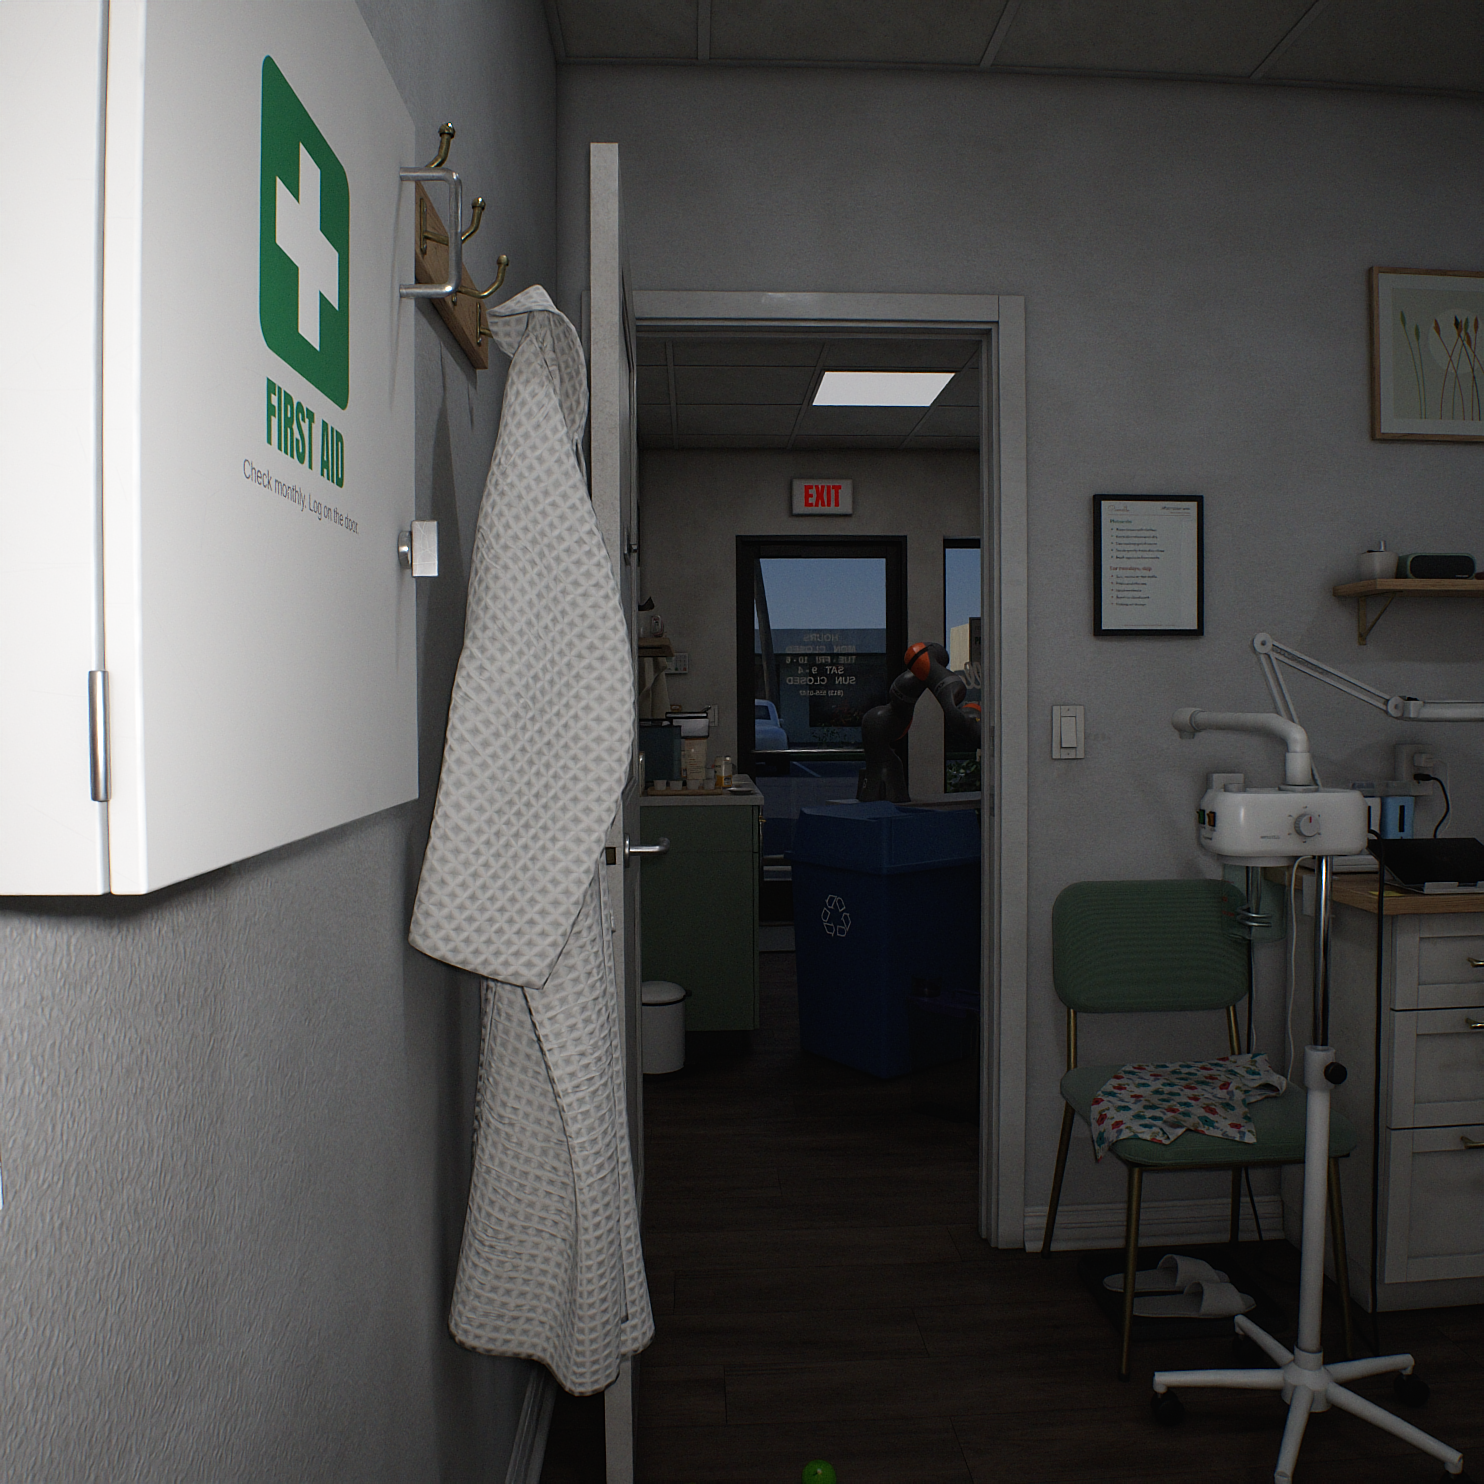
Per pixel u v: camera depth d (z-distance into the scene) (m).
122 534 0.346
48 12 0.340
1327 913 1.777
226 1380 0.666
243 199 0.426
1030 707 2.494
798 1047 4.044
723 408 5.369
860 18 2.256
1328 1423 1.848
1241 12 2.211
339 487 0.550
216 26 0.396
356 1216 0.940
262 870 0.748
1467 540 2.526
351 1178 0.929
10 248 0.342
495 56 1.642
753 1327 2.203
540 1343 1.248
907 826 3.670
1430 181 2.499
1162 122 2.470
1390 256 2.500
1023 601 2.473
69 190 0.342
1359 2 2.161
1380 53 2.339
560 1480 1.749
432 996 1.233
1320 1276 1.792
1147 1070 2.326
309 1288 0.819
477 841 1.116
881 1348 2.123
